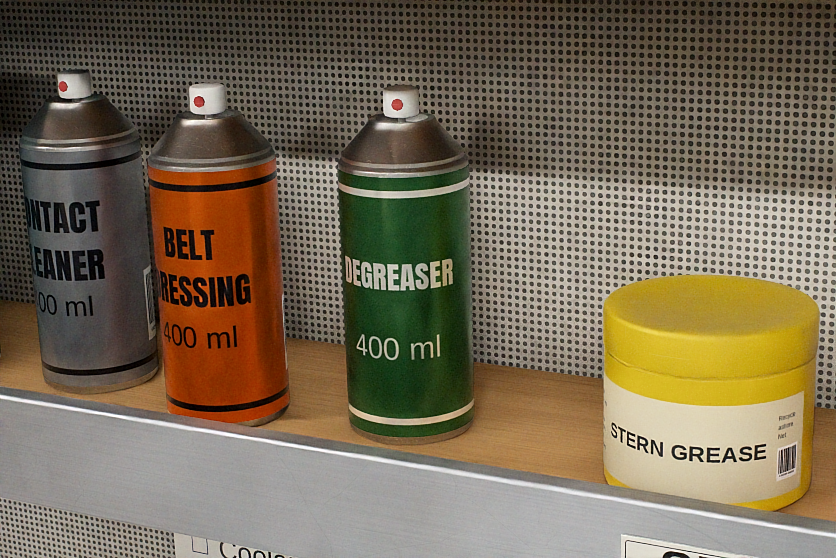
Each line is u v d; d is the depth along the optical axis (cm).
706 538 60.1
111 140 83.0
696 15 78.3
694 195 80.9
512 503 63.5
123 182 83.9
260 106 91.3
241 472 69.4
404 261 74.7
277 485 68.7
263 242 78.4
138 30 93.7
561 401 82.8
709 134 79.7
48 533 108.5
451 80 85.4
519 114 84.1
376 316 75.8
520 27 82.7
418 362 76.2
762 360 66.3
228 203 76.7
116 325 85.3
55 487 74.8
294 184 91.7
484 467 64.6
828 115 76.8
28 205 84.3
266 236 78.6
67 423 73.3
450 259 75.5
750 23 77.2
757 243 80.1
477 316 88.6
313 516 68.3
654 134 81.0
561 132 83.3
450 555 65.6
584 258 84.7
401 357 76.1
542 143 84.0
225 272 77.6
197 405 79.8
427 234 74.5
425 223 74.3
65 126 82.5
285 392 81.9
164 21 92.7
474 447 77.0
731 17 77.6
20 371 90.1
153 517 72.5
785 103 77.5
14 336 96.5
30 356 92.7
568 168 83.7
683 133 80.3
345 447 67.1
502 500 63.7
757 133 78.6
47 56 97.3
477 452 76.4
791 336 66.7
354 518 67.3
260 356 79.6
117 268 84.6
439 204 74.4
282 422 81.1
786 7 76.2
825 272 79.0
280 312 80.6
